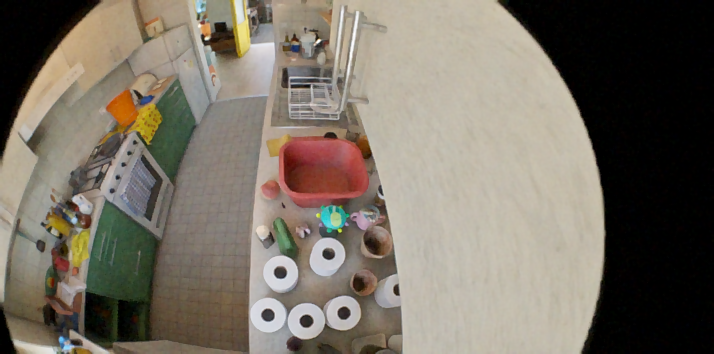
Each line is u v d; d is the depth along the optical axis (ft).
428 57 0.342
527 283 0.177
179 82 5.361
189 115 6.735
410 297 0.604
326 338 2.264
